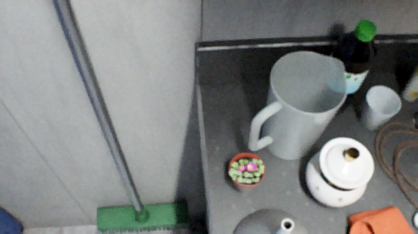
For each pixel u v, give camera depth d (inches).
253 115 28.43
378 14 25.92
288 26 26.32
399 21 26.64
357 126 28.17
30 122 33.42
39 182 44.30
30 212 52.68
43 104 31.34
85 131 35.54
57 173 42.62
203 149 27.04
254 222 23.25
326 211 24.93
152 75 29.53
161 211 51.47
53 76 28.47
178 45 26.98
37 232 58.52
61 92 30.22
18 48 25.56
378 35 27.44
